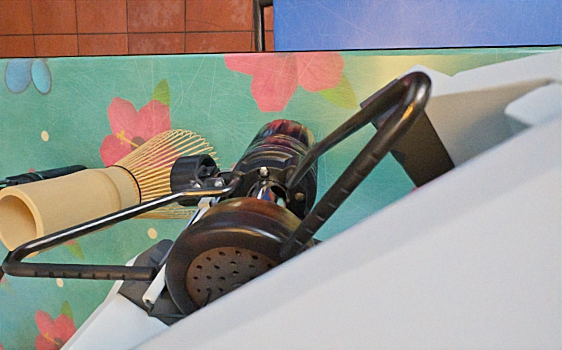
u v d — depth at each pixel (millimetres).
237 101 189
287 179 93
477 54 144
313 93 173
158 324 82
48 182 118
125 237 241
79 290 271
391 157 165
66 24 1186
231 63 187
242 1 938
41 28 1233
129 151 225
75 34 1179
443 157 59
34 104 250
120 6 1089
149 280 64
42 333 301
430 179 61
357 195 174
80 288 270
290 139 120
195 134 199
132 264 87
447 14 380
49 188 115
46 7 1205
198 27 1001
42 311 294
